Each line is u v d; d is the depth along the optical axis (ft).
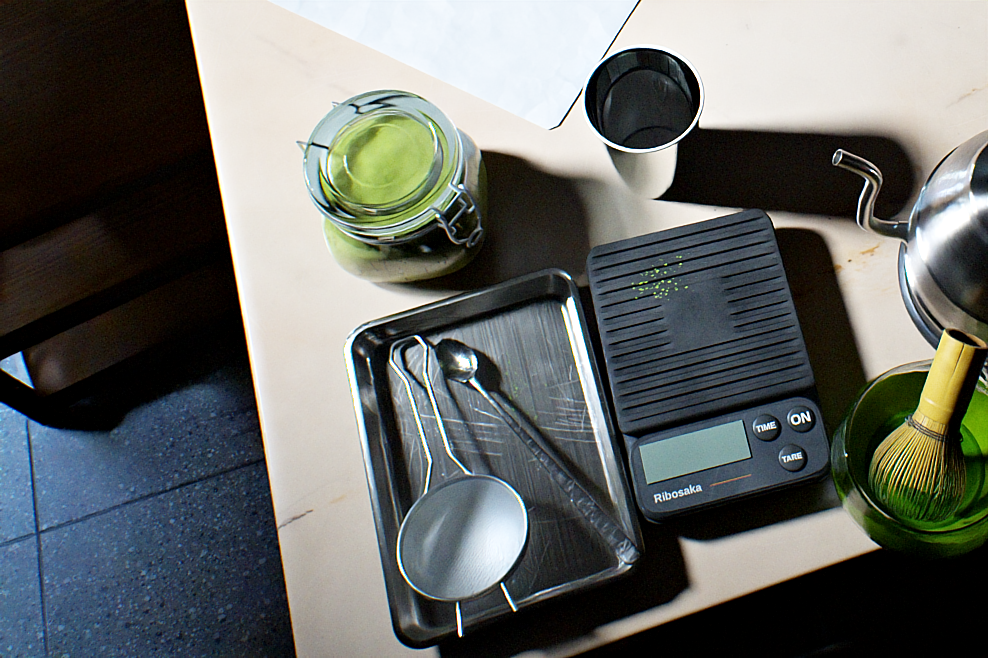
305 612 2.946
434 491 2.965
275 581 6.106
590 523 2.952
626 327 3.101
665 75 3.216
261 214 3.323
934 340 3.134
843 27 3.530
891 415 3.064
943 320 3.016
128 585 6.110
